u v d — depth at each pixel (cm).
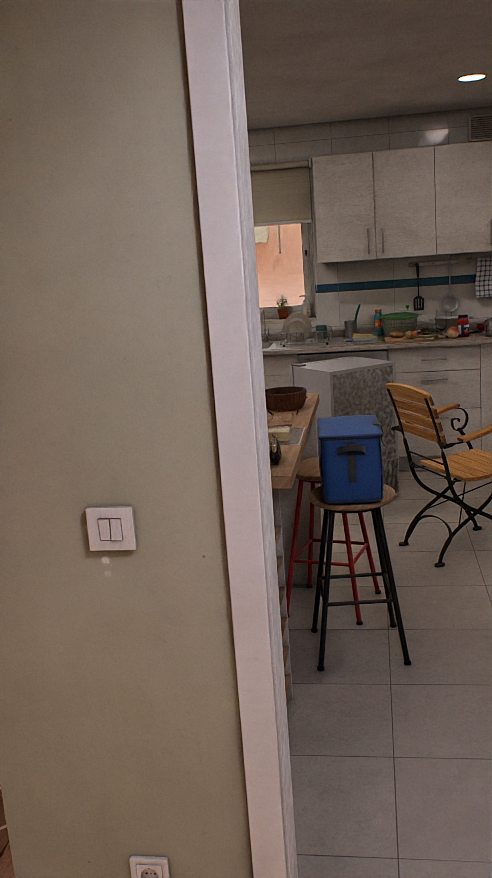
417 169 557.5
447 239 565.0
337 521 491.7
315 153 595.5
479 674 310.7
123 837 179.8
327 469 304.8
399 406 425.0
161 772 174.8
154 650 168.5
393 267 606.0
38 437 161.4
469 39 367.2
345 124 588.3
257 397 154.4
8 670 174.3
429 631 347.2
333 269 612.1
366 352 563.3
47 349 157.1
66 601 168.7
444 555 427.9
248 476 156.0
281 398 345.4
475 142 548.7
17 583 169.3
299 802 246.9
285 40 344.6
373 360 520.6
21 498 164.9
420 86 474.5
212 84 141.1
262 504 158.1
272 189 603.7
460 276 600.7
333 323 621.1
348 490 306.0
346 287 613.8
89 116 146.3
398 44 366.7
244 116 151.5
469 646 332.2
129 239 150.2
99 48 143.4
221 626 165.1
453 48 382.8
